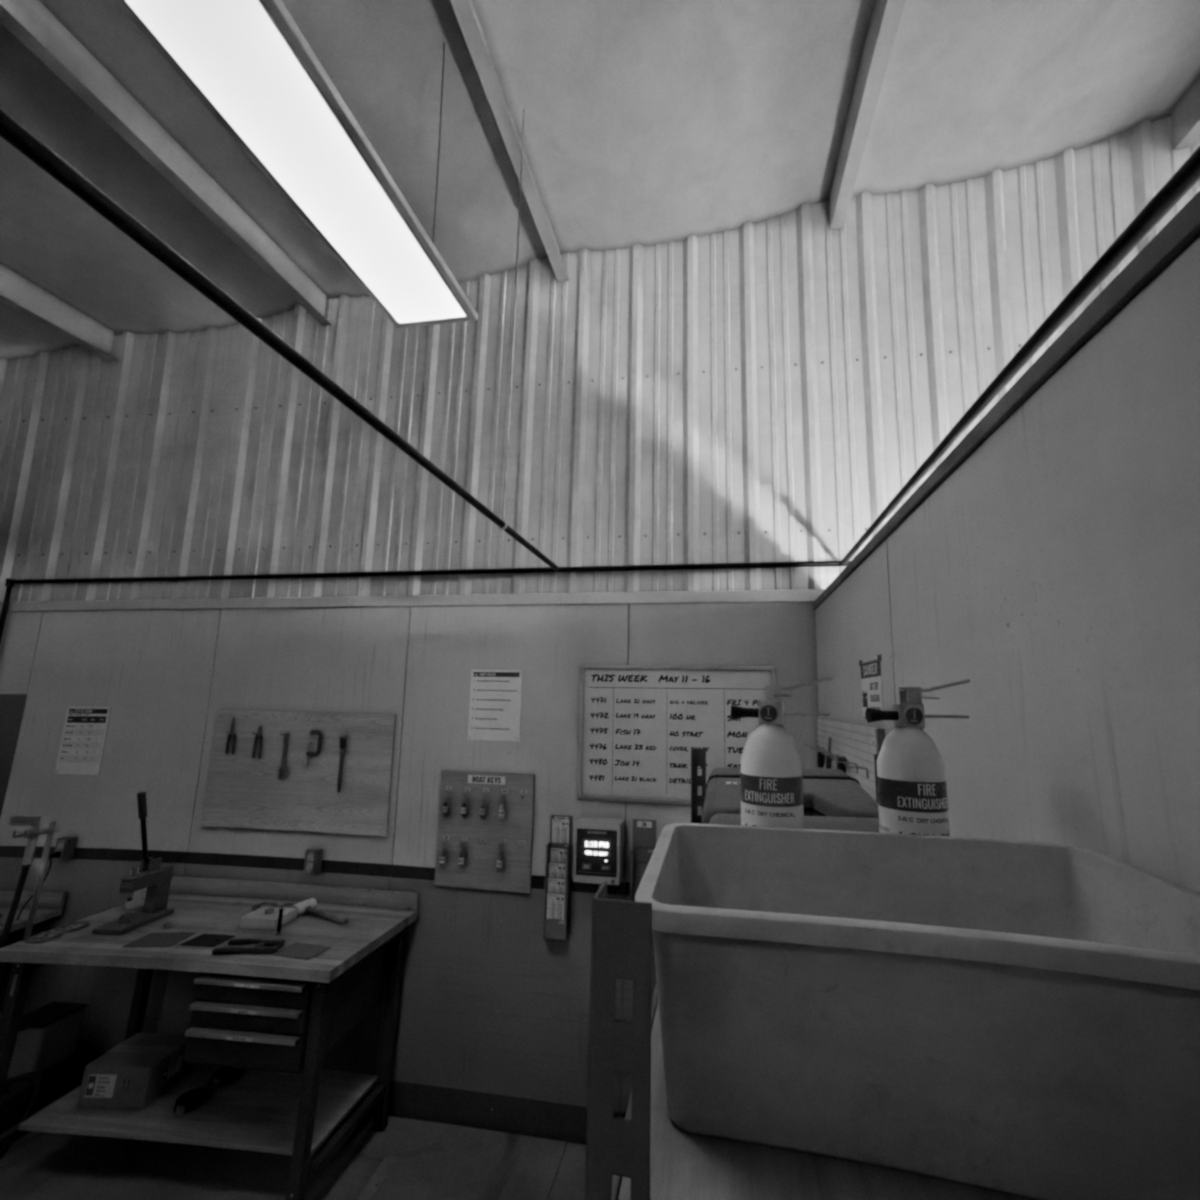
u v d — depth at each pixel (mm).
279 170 1551
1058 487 760
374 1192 2346
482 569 3037
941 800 752
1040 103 2630
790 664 2733
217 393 3586
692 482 2940
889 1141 403
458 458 3223
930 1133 399
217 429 3535
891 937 399
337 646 3161
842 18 2293
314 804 3018
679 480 2979
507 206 2963
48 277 3309
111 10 2158
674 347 3100
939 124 2682
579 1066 2623
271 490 3407
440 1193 2337
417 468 3233
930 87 2535
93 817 3255
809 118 2631
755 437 2930
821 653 2577
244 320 1014
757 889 693
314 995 2254
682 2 2147
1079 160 2878
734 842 710
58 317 3493
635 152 2681
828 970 416
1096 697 689
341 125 1426
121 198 2813
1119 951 381
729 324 3063
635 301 3155
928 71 2476
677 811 2719
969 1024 399
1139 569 619
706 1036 426
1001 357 2776
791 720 2694
